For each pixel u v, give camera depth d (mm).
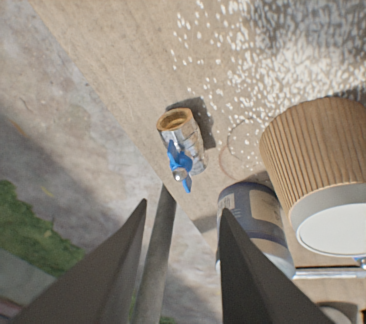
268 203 301
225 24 202
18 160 1613
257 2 188
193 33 209
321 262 435
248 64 220
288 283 80
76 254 2520
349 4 183
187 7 197
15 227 2274
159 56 226
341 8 185
